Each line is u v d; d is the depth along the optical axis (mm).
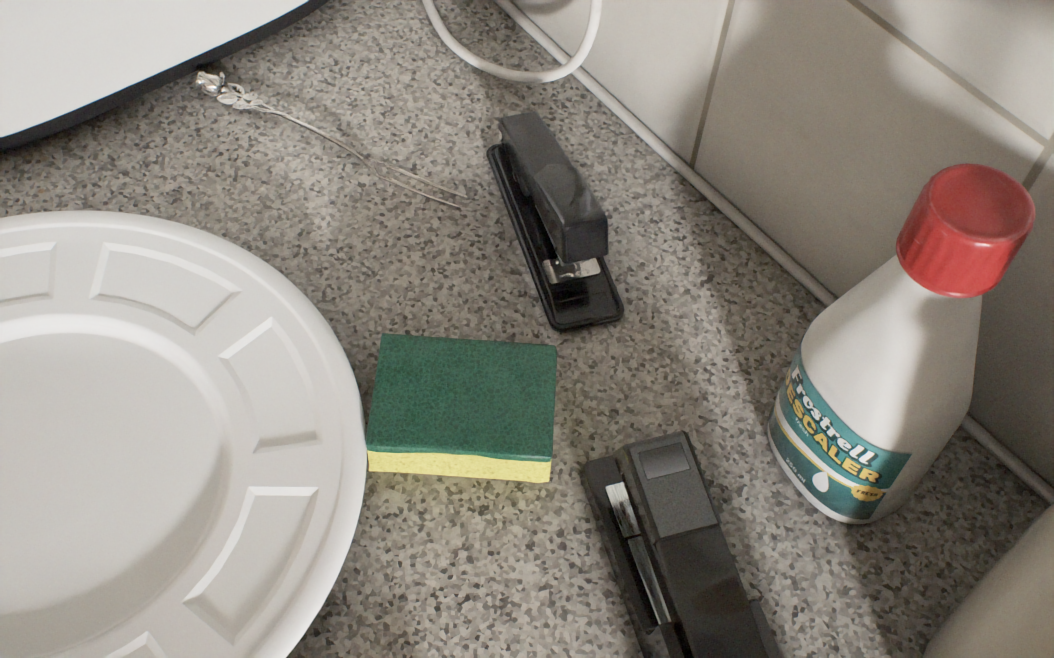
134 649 463
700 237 602
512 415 514
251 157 619
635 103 635
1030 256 470
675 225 606
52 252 560
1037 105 432
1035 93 430
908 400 441
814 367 470
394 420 510
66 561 487
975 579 507
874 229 533
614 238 600
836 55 498
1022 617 384
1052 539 372
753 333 571
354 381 525
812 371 473
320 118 636
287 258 584
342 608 488
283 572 478
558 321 565
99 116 629
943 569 509
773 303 581
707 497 463
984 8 429
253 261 557
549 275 574
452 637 483
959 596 503
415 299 574
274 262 583
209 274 556
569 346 563
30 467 509
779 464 533
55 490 503
